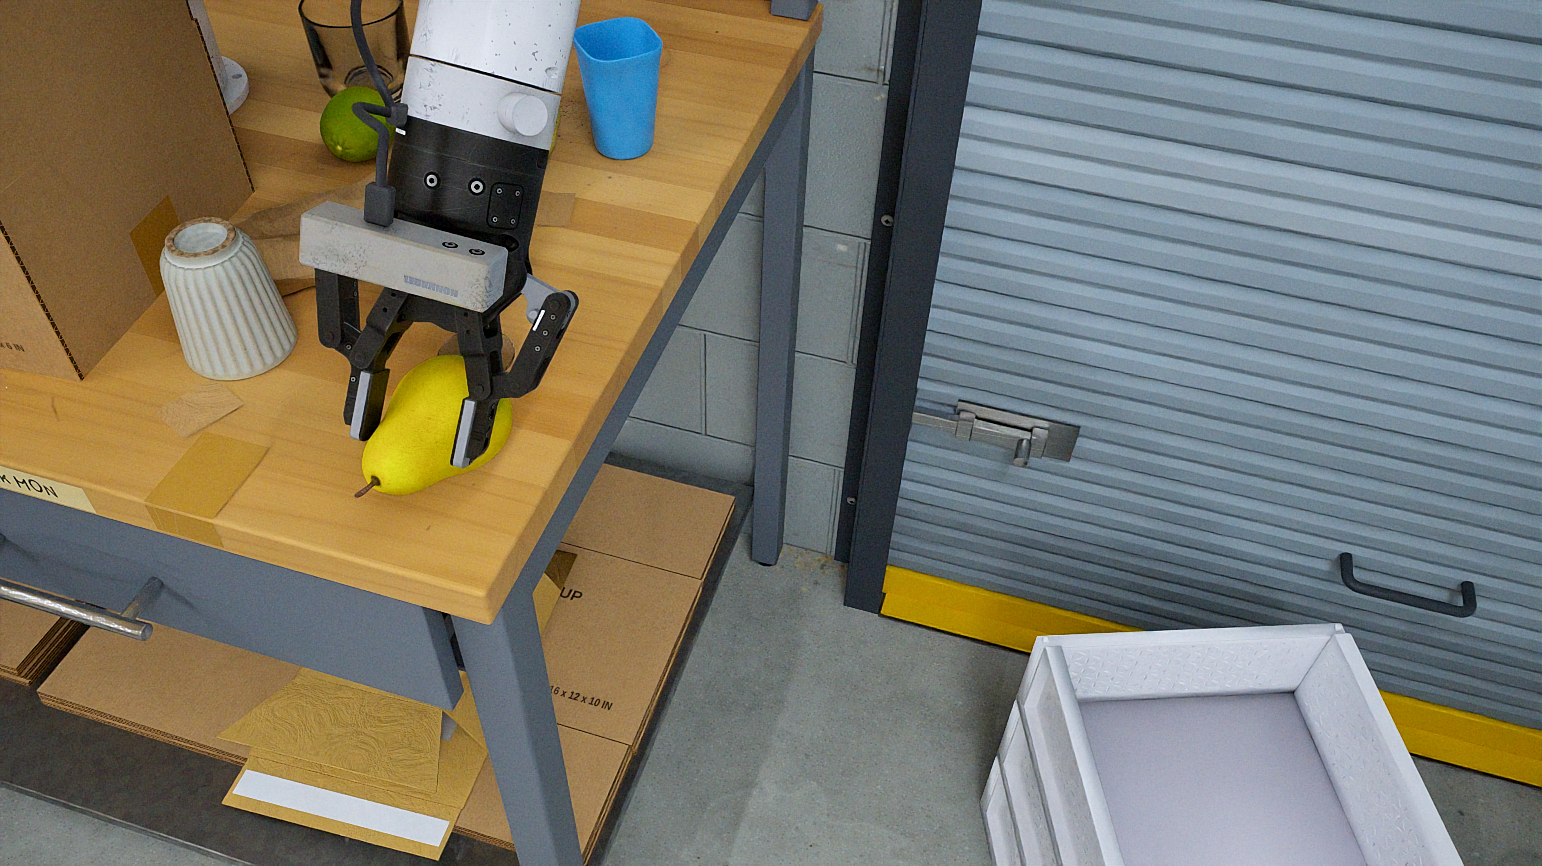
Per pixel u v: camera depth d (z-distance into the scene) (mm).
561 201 959
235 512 728
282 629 807
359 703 1345
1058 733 1287
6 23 683
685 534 1629
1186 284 1267
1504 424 1268
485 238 596
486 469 758
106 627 781
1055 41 1121
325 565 720
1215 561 1539
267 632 817
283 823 1360
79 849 1494
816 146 1342
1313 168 1144
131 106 802
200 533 737
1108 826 1131
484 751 1392
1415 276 1180
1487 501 1345
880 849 1526
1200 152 1163
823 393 1610
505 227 585
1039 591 1684
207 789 1386
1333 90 1078
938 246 1284
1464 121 1071
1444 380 1252
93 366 811
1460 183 1102
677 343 1626
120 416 781
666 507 1661
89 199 779
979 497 1591
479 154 567
